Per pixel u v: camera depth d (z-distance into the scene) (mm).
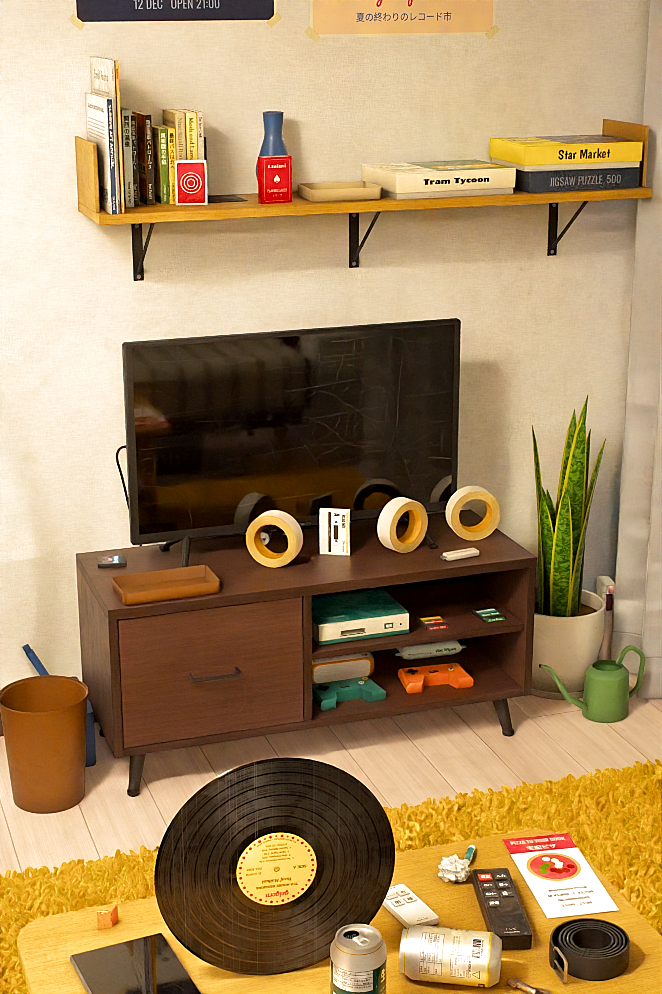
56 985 1994
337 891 1996
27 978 2011
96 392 3391
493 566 3365
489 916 2097
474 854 2291
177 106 3275
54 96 3191
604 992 1975
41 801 3189
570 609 3709
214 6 3241
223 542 3493
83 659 3471
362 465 3431
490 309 3631
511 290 3635
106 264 3320
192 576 3272
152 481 3288
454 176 3290
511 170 3332
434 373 3424
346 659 3516
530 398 3729
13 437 3361
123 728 3200
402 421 3432
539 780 3328
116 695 3173
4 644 3484
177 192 3182
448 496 3520
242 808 1934
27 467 3389
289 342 3298
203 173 3175
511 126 3522
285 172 3207
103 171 3096
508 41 3464
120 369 3393
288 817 1951
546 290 3663
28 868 2955
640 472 3677
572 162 3365
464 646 3656
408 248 3526
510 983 1981
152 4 3200
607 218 3661
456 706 3672
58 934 2102
